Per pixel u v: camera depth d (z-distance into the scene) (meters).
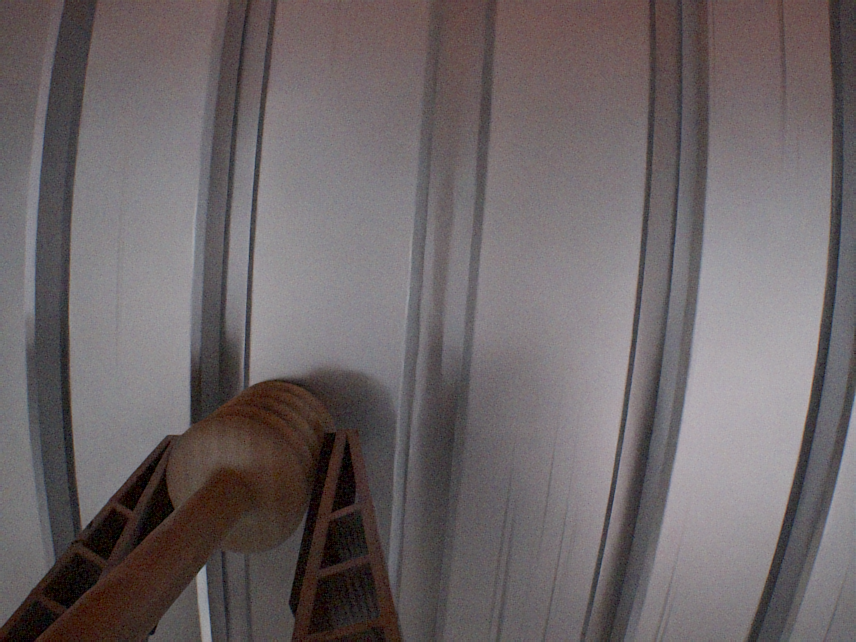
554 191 0.101
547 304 0.103
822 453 0.109
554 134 0.100
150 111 0.104
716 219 0.100
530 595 0.110
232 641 0.128
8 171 0.106
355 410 0.107
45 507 0.116
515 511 0.108
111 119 0.104
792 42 0.095
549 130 0.100
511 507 0.108
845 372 0.104
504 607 0.110
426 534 0.122
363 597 0.073
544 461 0.106
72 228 0.107
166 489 0.087
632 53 0.097
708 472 0.105
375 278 0.105
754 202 0.099
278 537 0.084
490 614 0.111
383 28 0.100
